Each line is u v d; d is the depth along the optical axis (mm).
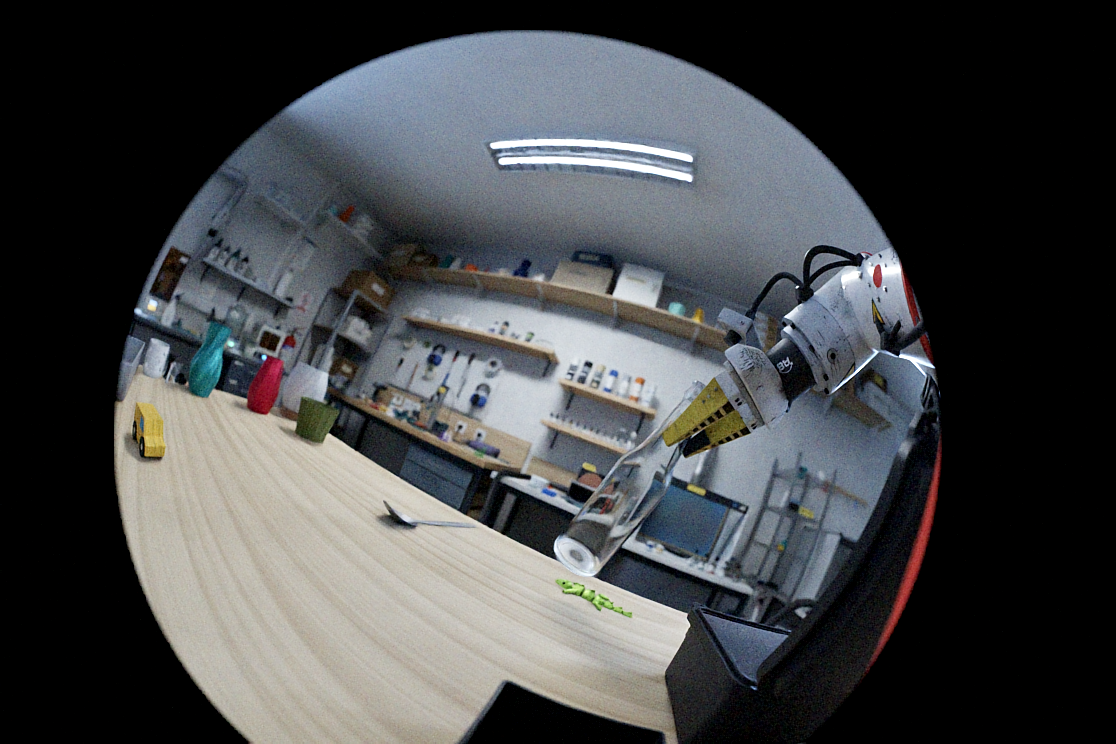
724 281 1891
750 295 1860
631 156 1182
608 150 1221
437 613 226
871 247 645
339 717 87
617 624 321
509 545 485
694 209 1395
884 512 62
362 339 2855
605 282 2121
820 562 1270
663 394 2154
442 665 166
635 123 950
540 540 2256
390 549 300
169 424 216
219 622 89
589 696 177
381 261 3024
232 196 1108
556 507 1735
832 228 813
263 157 1096
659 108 779
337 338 2949
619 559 2074
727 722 107
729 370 205
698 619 206
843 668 61
